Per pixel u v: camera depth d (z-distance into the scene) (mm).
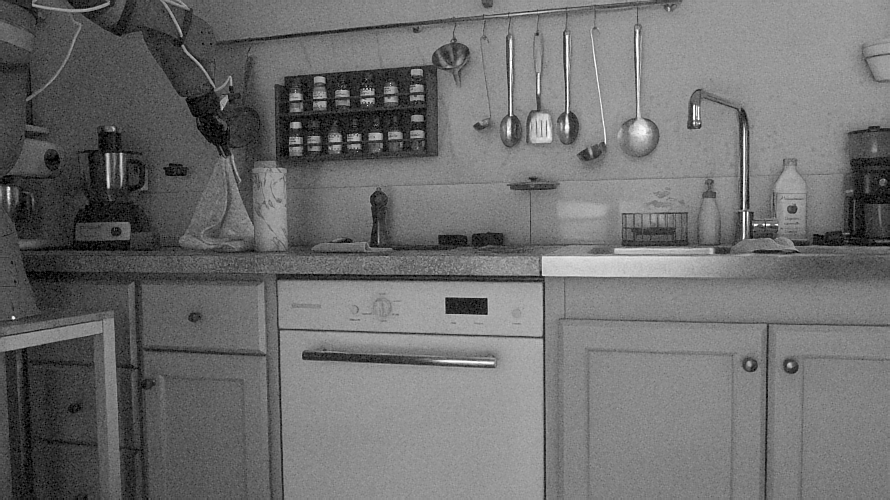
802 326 1256
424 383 1470
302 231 2193
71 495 1712
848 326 1236
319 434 1541
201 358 1592
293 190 2195
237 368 1567
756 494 1283
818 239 1732
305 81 2164
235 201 1832
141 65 2333
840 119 1777
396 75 2056
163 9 1550
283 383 1559
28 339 1294
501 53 2005
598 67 1934
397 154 2026
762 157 1831
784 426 1265
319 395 1537
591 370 1362
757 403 1276
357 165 2140
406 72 2075
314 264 1481
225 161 1816
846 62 1767
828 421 1251
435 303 1451
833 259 1213
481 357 1381
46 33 2434
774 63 1813
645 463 1342
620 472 1356
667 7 1873
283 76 2193
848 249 1618
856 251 1613
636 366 1339
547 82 1973
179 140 2306
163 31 1561
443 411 1461
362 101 2064
